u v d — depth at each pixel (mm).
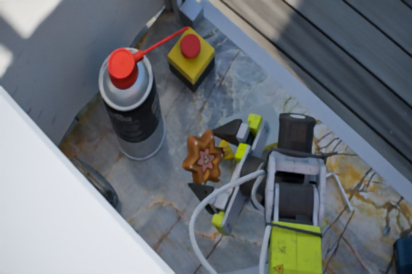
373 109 2028
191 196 1112
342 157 1126
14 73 898
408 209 1092
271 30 2127
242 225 1093
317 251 736
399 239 1050
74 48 1015
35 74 960
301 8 2151
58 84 1046
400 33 2111
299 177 866
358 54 2091
